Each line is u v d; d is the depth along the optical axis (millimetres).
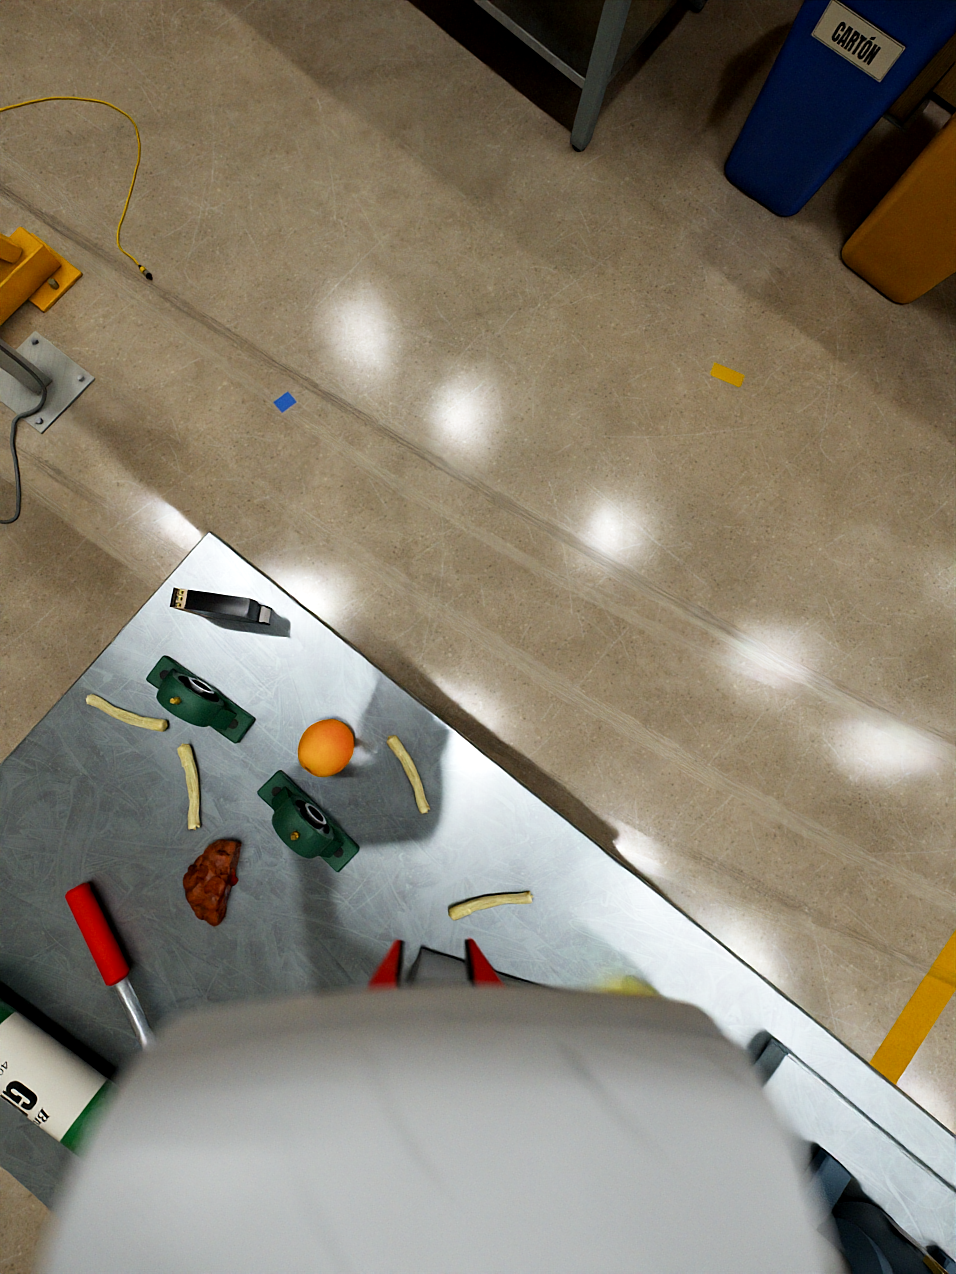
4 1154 646
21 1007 661
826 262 1743
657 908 697
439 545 1610
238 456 1615
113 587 1566
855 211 1762
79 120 1699
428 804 696
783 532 1652
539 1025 55
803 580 1639
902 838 1575
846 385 1705
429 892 690
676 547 1635
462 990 62
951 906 1561
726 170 1742
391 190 1715
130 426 1613
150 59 1727
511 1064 51
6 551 1565
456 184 1725
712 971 692
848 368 1711
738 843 1557
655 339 1698
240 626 714
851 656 1622
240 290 1666
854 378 1708
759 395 1692
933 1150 682
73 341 1632
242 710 693
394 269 1690
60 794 686
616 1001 61
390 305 1678
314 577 1589
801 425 1687
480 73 1764
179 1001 667
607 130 1761
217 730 687
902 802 1585
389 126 1736
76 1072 625
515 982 674
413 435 1640
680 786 1567
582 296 1703
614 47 1484
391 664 1572
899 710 1611
